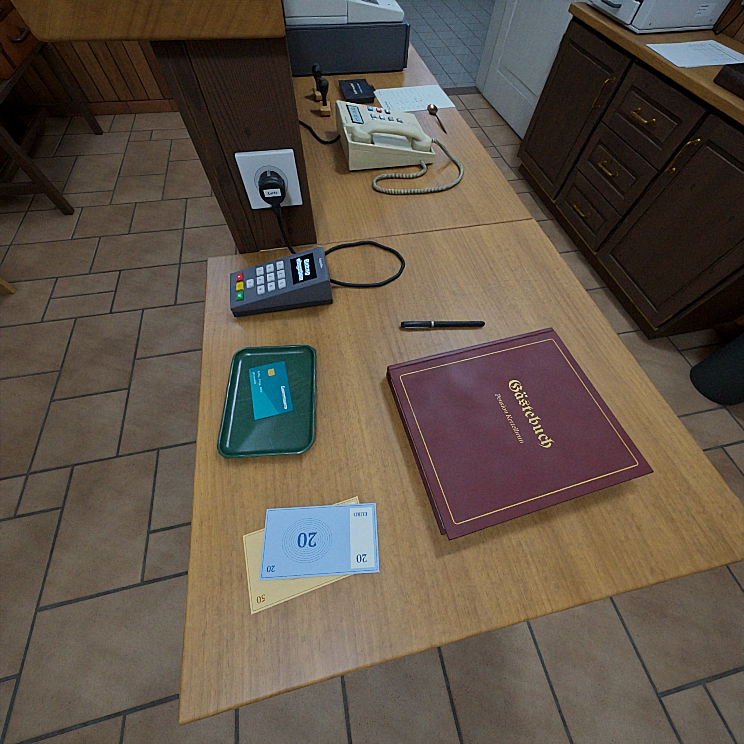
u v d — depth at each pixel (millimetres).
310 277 504
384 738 826
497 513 365
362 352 503
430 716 848
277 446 421
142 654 892
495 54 2442
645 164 1315
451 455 396
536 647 926
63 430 1193
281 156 470
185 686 309
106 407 1241
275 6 339
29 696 848
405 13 3668
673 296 1300
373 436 436
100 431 1195
